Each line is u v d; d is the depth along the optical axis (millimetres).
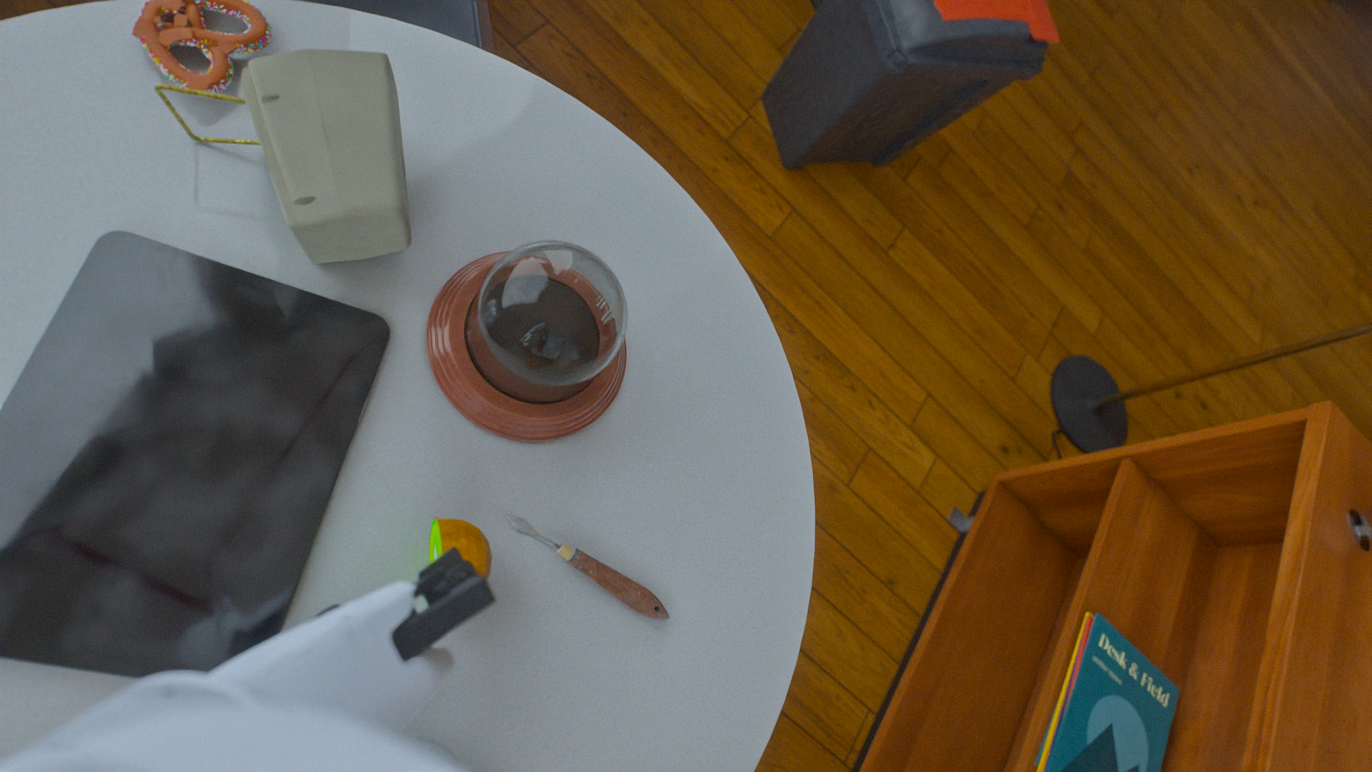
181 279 470
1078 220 2205
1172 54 2749
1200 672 1286
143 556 424
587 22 1605
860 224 1803
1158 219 2401
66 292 448
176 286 467
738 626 581
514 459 539
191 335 464
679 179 1600
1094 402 1952
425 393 524
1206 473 1324
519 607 513
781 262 1662
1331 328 2718
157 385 449
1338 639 964
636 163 657
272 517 457
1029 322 1982
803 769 1362
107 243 457
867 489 1598
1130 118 2493
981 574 1562
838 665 1452
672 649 553
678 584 569
